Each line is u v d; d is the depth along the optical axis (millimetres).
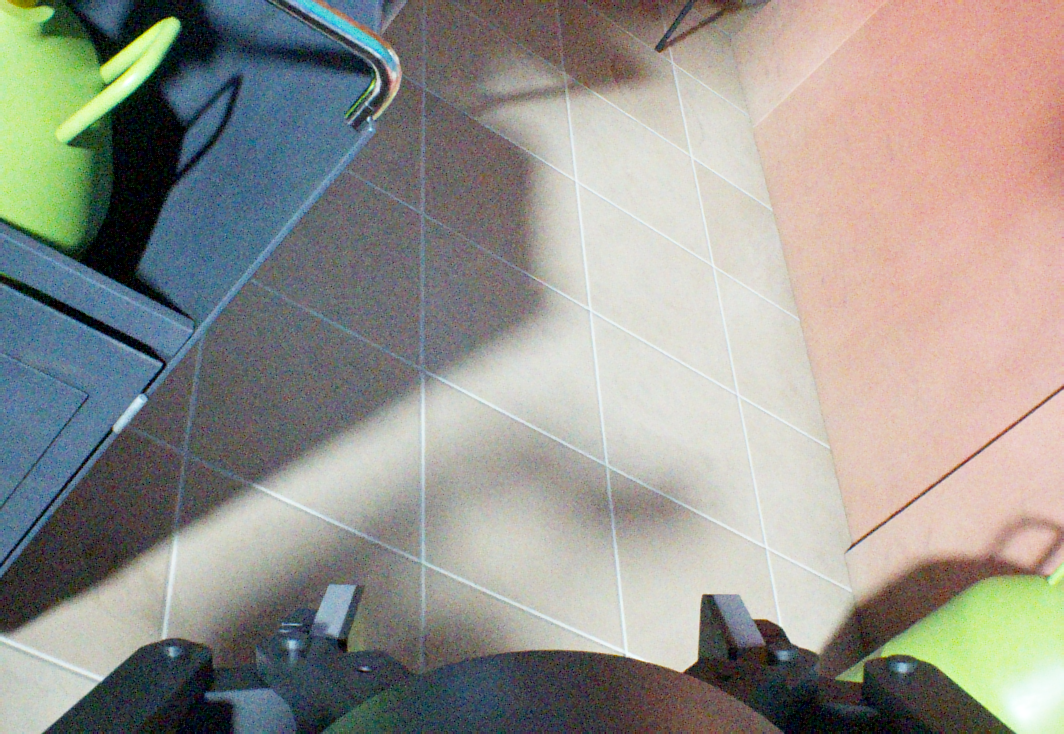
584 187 2818
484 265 2448
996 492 2411
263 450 1881
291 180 1053
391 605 1864
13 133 1058
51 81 1090
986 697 1861
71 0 1279
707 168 3219
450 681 161
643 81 3276
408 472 2032
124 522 1671
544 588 2069
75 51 1128
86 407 1117
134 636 1588
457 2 2939
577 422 2354
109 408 1119
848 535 2684
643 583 2217
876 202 3029
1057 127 2694
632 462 2385
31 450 1141
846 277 3005
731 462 2575
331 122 1038
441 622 1902
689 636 2212
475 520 2062
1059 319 2499
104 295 1054
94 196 1157
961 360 2648
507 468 2174
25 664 1479
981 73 2931
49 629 1523
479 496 2097
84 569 1597
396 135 2511
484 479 2126
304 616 284
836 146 3217
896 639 2050
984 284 2681
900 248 2910
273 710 244
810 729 245
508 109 2811
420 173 2488
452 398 2189
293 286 2108
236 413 1889
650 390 2545
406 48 2704
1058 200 2617
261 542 1788
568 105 2977
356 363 2098
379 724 156
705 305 2847
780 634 281
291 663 240
